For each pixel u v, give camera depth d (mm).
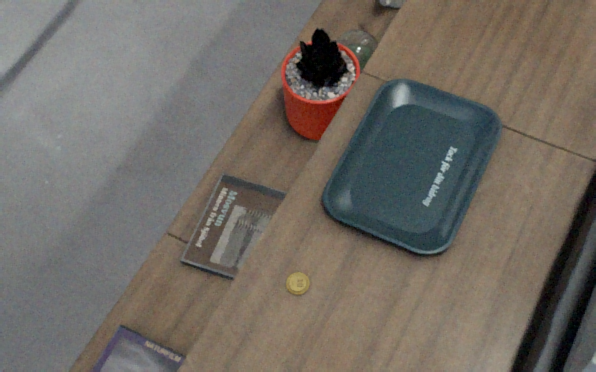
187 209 1064
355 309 731
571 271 628
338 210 772
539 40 873
